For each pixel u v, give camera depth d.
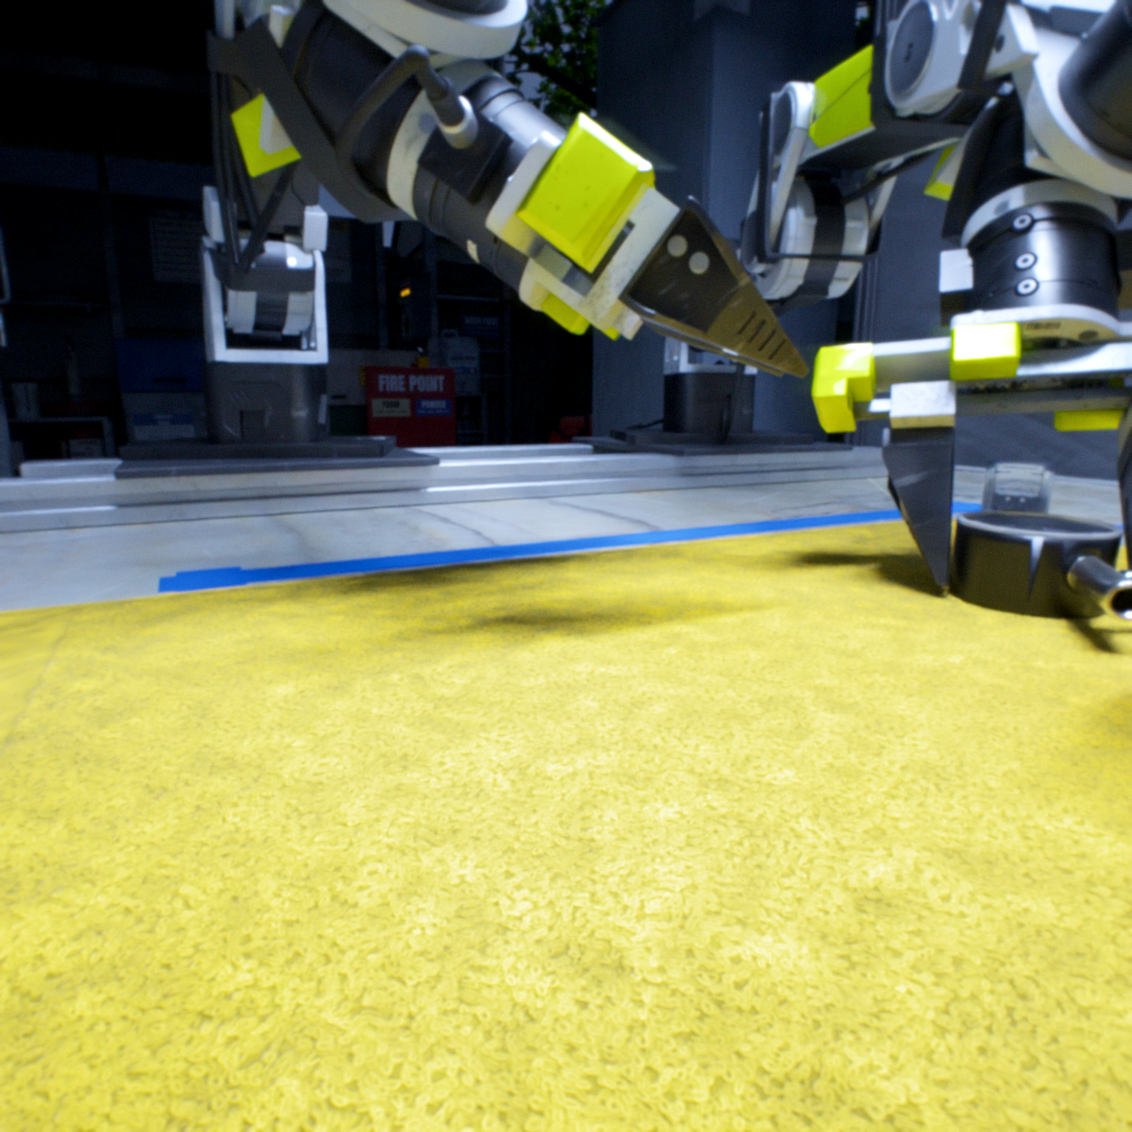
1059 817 0.131
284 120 0.255
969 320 0.270
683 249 0.210
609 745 0.159
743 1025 0.087
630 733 0.165
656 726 0.169
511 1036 0.085
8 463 1.761
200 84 3.248
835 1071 0.081
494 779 0.145
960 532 0.275
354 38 0.234
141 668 0.202
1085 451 0.735
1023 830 0.127
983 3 0.270
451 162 0.230
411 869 0.116
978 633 0.237
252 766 0.148
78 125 3.755
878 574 0.318
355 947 0.099
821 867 0.117
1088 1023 0.086
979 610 0.263
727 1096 0.078
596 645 0.224
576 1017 0.088
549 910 0.107
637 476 0.630
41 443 4.308
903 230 0.892
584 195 0.183
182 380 3.957
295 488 0.502
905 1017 0.088
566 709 0.178
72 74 3.032
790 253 0.487
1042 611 0.252
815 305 1.533
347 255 4.803
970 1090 0.078
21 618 0.246
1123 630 0.240
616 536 0.423
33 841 0.122
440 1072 0.080
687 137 1.408
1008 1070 0.080
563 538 0.417
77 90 3.291
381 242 4.847
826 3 1.393
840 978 0.094
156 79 3.170
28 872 0.113
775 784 0.143
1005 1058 0.082
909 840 0.124
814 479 0.720
